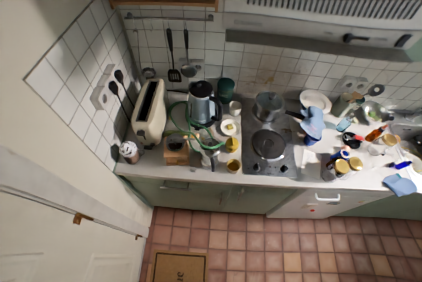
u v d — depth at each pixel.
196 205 1.511
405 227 1.686
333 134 1.115
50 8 0.508
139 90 1.241
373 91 1.008
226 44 0.965
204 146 0.849
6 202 0.435
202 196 1.276
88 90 0.711
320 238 1.634
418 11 0.384
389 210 1.386
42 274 0.549
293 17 0.406
